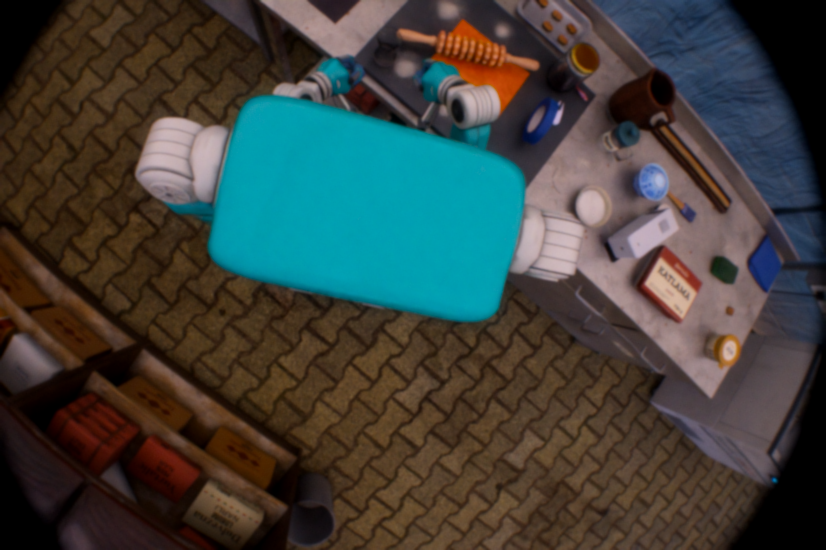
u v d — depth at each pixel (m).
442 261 0.487
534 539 2.051
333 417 1.847
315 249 0.462
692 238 1.154
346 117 0.468
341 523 1.872
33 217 1.591
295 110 0.456
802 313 1.703
